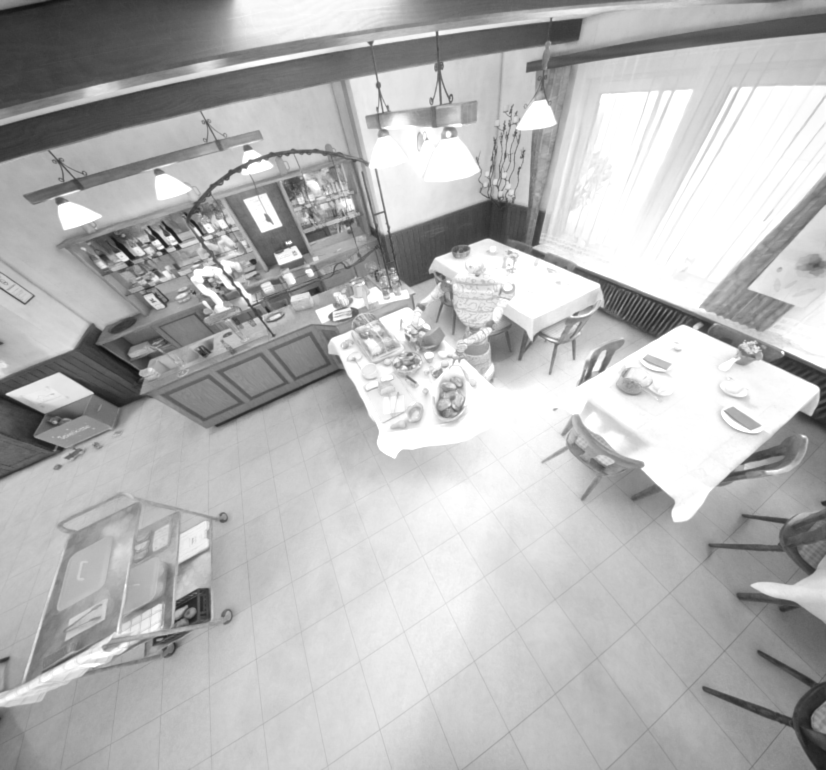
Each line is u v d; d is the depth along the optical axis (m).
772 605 1.472
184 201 2.999
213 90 1.581
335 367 3.258
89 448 3.181
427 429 1.822
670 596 1.583
